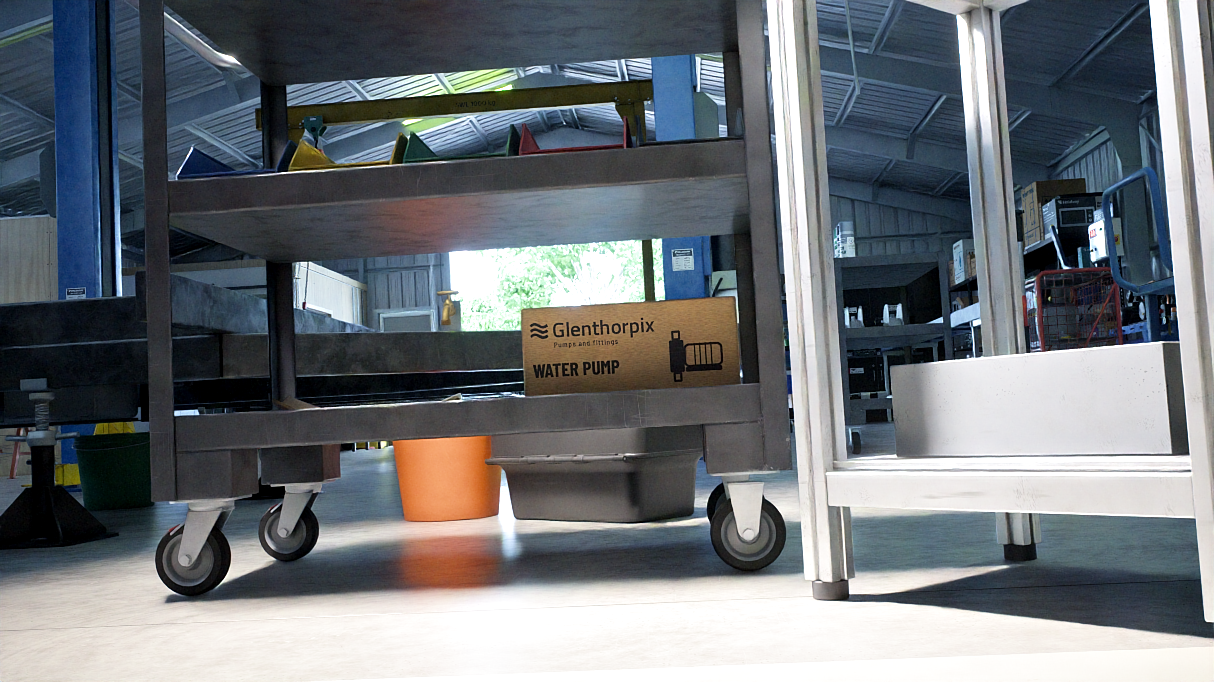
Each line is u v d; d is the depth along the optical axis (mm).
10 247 10622
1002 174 1494
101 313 2572
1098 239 7803
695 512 2453
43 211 14031
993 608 1129
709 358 1557
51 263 10582
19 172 11979
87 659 1117
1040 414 1096
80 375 2566
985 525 1888
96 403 3555
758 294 1468
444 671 973
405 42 1838
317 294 15207
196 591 1536
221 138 13551
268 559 1961
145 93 1548
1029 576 1320
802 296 1253
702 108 5658
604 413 1477
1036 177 14009
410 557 1872
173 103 11906
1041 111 11279
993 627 1035
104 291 5896
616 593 1361
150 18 1554
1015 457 1116
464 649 1065
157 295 1527
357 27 1758
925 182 16452
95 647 1183
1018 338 1476
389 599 1412
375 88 13604
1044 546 1580
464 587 1483
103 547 2375
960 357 16826
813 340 1240
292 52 1856
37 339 2579
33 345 2582
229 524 2842
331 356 2656
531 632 1134
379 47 1855
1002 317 1467
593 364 1568
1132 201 11118
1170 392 1001
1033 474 1032
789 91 1268
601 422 1476
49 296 10562
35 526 2552
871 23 10797
